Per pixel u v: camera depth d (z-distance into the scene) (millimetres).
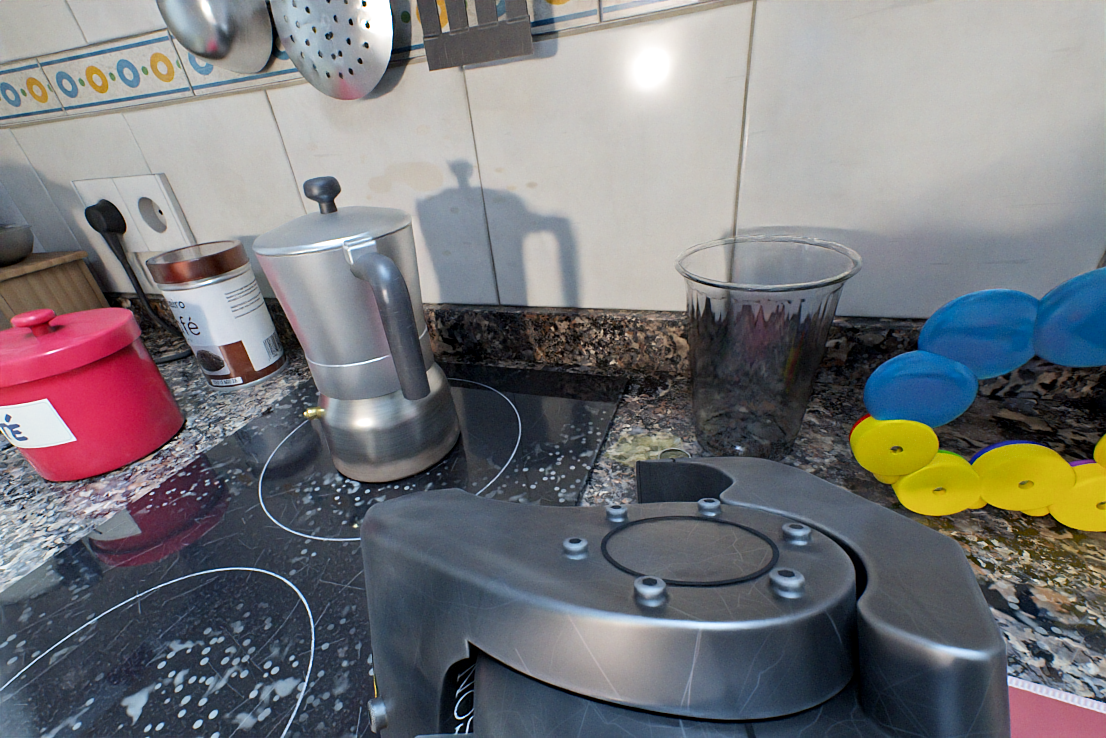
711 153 346
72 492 380
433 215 449
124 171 565
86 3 472
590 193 389
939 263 331
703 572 66
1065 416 323
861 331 356
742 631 53
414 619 85
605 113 358
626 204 384
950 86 288
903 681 51
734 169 346
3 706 232
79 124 553
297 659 232
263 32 400
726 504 93
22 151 610
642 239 392
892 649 51
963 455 303
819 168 328
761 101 322
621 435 360
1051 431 313
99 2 466
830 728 54
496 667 68
